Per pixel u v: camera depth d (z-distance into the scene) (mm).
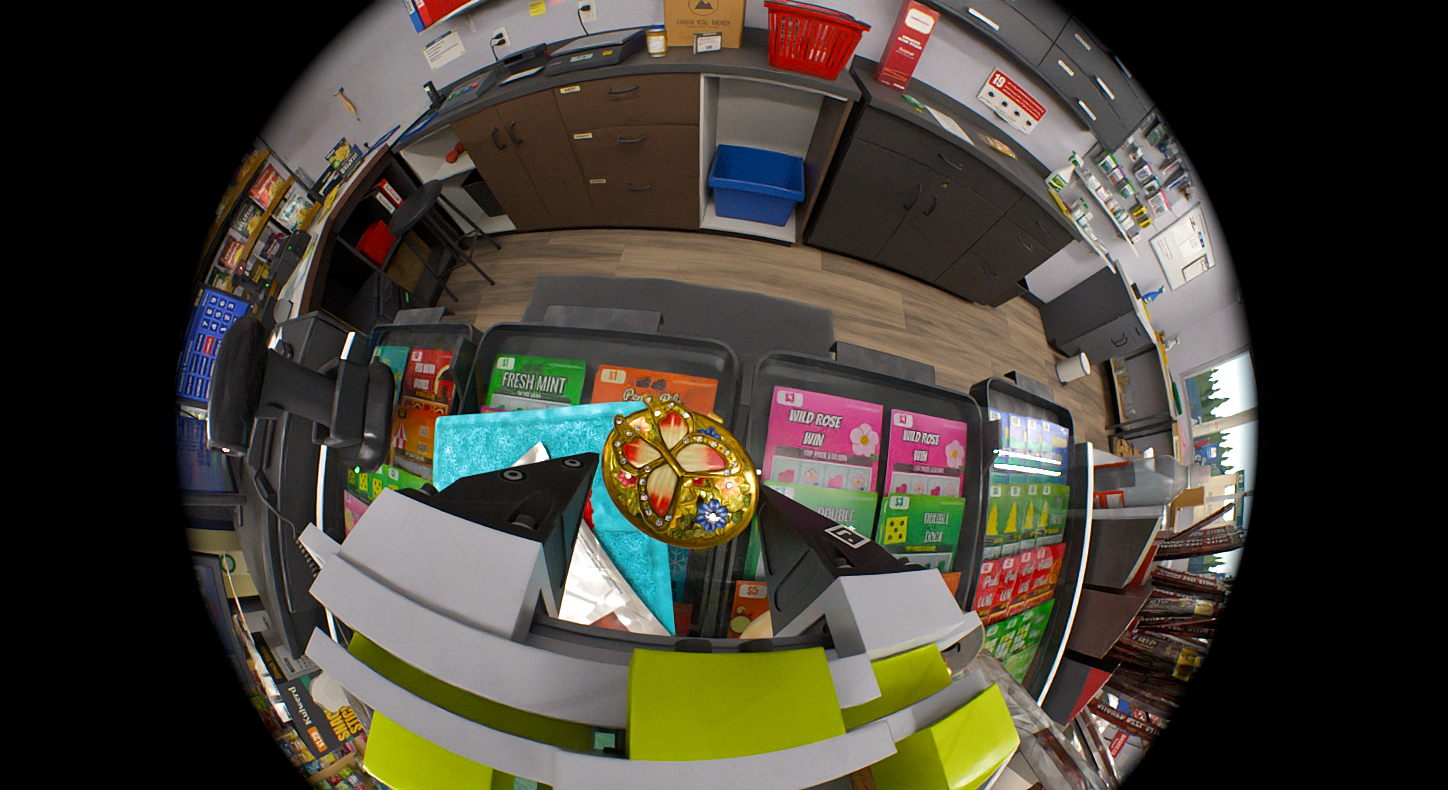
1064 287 1151
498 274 1319
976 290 1225
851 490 232
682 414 109
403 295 915
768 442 240
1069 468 247
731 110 929
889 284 1391
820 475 239
